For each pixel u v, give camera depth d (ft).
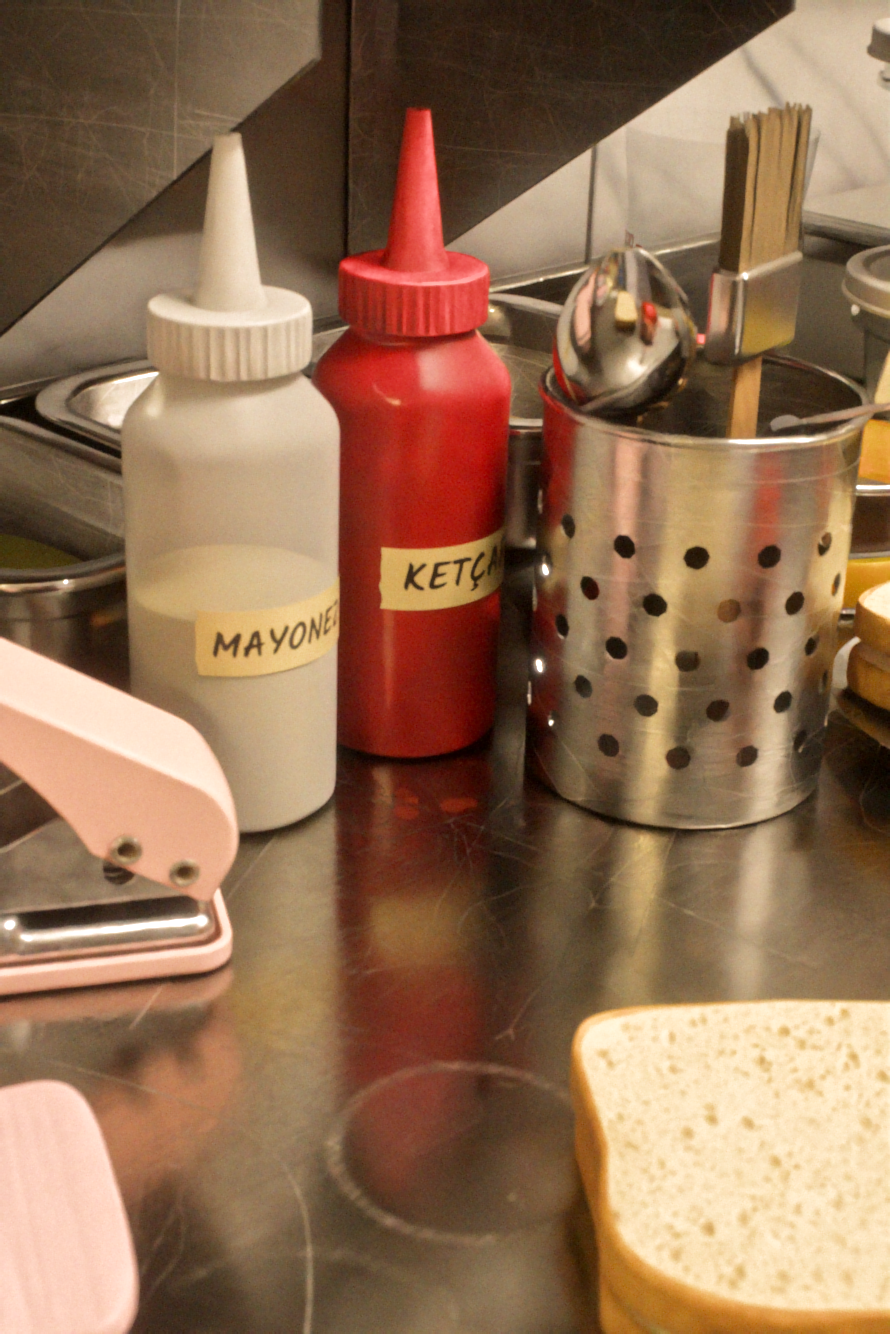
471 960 1.725
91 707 1.636
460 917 1.788
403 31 2.749
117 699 1.687
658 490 1.801
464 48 2.678
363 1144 1.492
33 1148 1.324
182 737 1.696
